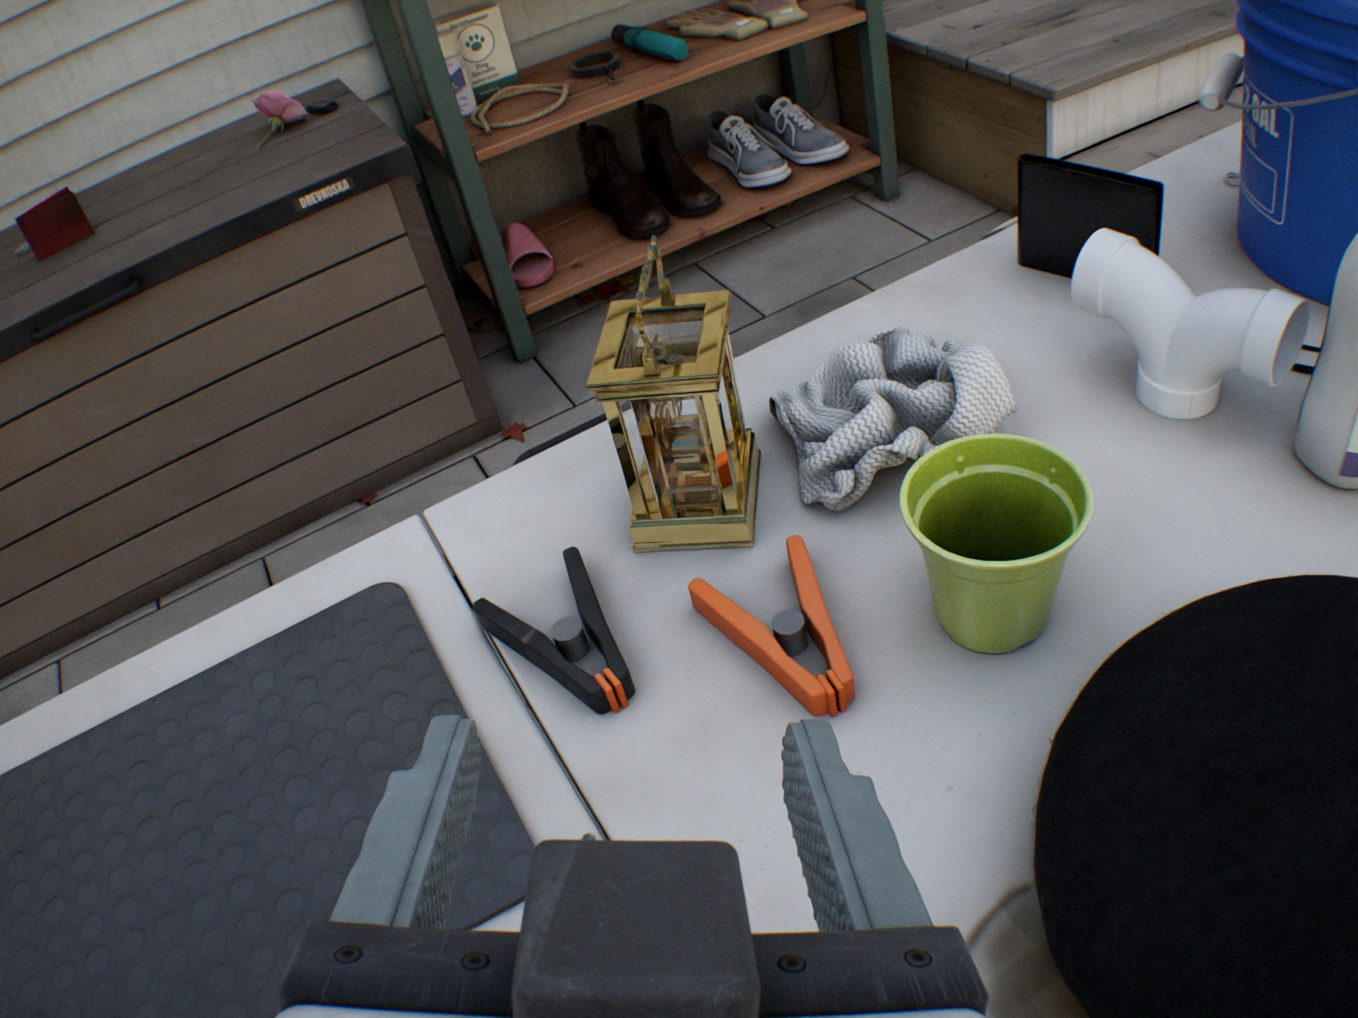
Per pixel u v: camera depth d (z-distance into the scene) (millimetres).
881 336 702
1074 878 374
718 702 541
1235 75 719
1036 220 756
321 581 672
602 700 541
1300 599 427
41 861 529
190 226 1572
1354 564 515
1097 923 356
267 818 530
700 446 613
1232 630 421
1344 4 536
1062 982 393
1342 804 326
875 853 207
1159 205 688
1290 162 647
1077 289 635
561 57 2247
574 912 137
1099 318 723
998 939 414
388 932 162
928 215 2339
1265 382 561
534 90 2090
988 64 2078
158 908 496
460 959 157
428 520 700
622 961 127
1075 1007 384
